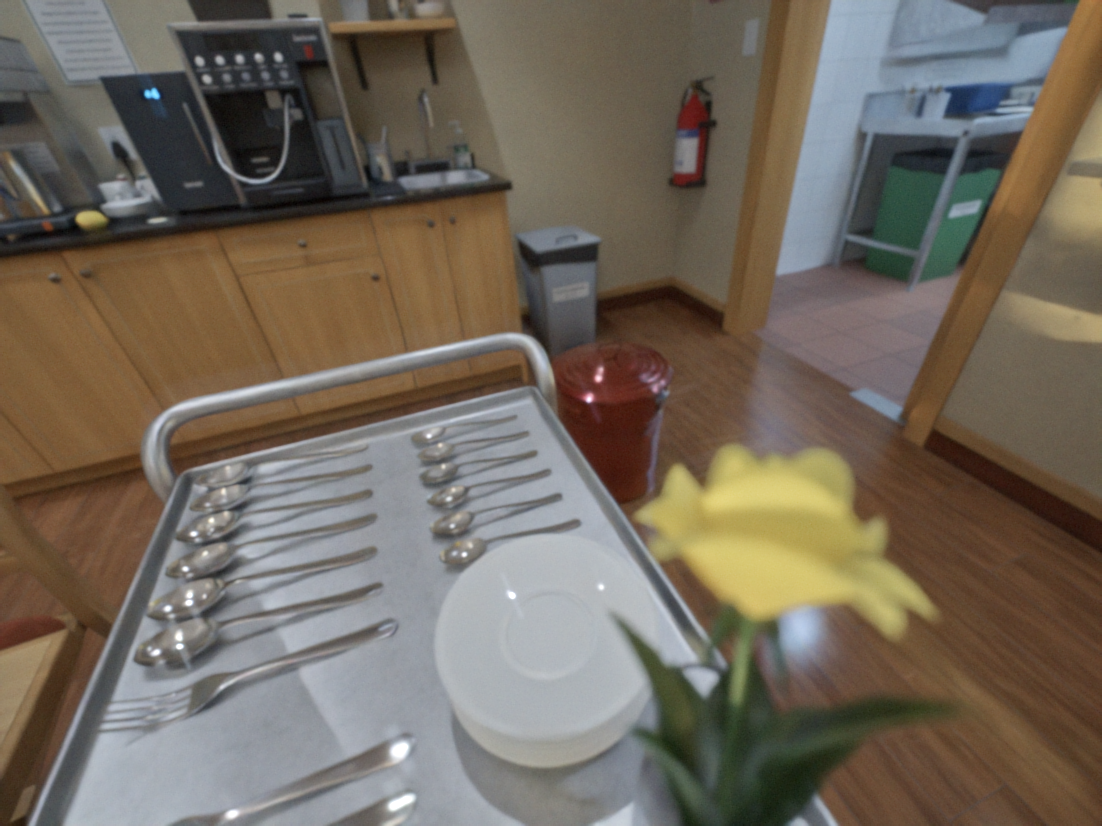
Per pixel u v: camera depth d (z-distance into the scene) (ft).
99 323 5.339
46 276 4.967
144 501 5.948
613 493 5.284
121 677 1.192
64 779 0.987
